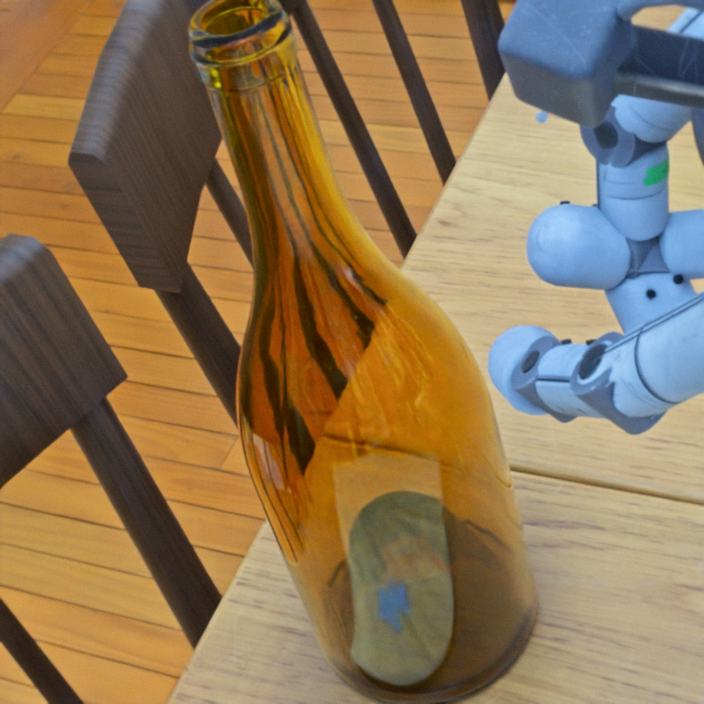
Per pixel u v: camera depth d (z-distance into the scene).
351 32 2.283
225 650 0.631
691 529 0.623
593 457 0.660
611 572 0.617
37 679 0.696
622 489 0.649
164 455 1.764
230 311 1.911
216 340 0.757
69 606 1.639
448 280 0.757
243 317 1.898
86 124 0.682
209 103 0.784
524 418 0.684
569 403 0.364
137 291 1.976
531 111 0.836
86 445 0.687
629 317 0.388
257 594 0.648
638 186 0.372
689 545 0.618
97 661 1.581
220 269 1.971
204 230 2.033
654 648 0.589
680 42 0.277
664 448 0.655
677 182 0.770
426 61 2.191
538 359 0.380
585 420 0.675
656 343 0.332
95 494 1.745
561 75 0.256
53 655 1.599
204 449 1.757
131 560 1.665
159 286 0.718
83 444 0.687
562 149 0.808
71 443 1.810
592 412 0.359
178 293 0.732
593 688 0.583
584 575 0.619
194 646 0.777
